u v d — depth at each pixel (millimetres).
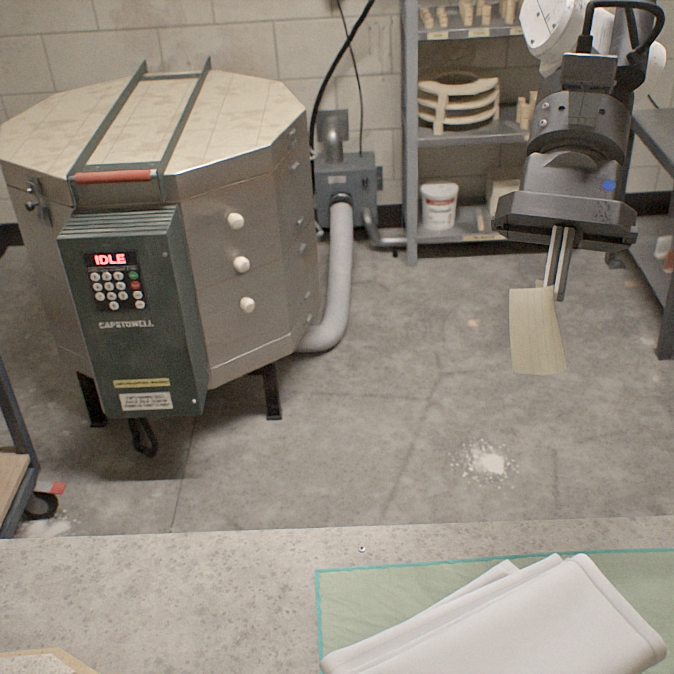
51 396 2421
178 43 2797
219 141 1887
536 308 705
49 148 1910
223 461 2148
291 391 2377
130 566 783
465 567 760
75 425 2304
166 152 1775
